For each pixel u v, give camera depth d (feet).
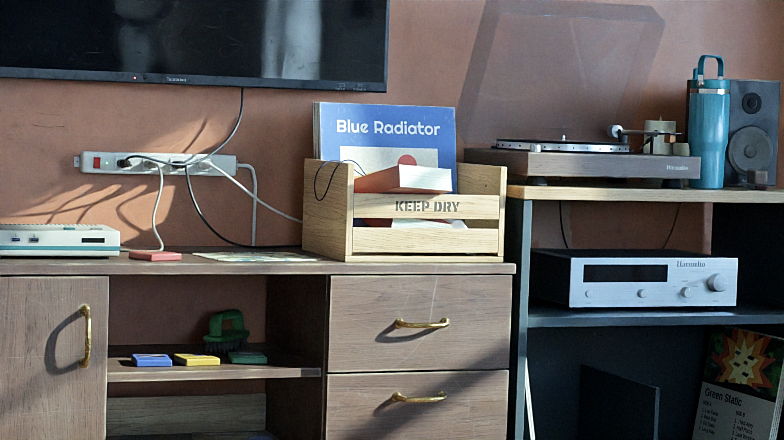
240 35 12.055
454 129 12.322
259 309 12.494
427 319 11.382
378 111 12.133
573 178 13.345
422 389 11.404
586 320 11.829
